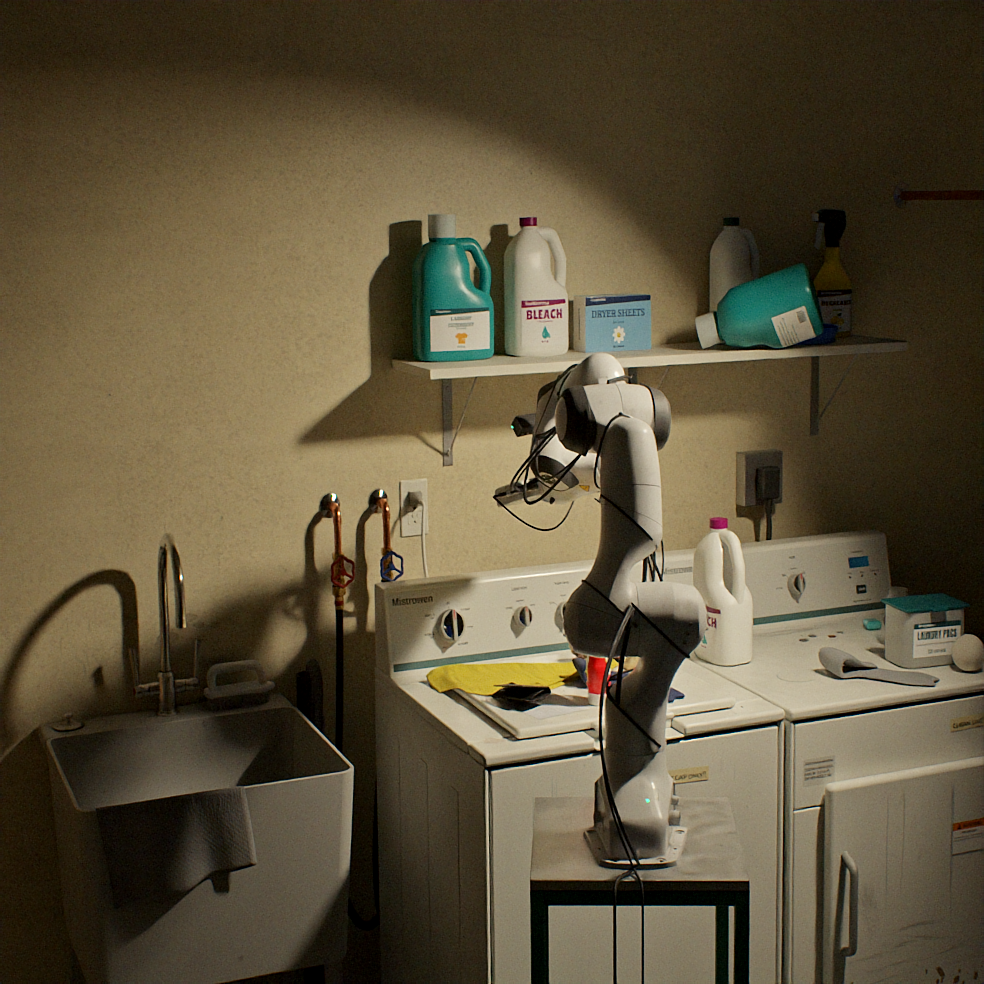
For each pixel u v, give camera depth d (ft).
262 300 12.498
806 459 14.503
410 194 12.853
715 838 9.847
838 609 13.853
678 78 13.625
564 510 13.658
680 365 13.924
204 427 12.435
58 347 11.964
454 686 11.891
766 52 13.912
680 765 11.208
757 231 14.066
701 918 11.407
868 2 14.238
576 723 11.029
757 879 11.549
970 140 14.797
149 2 11.943
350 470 12.912
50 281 11.892
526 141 13.174
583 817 10.213
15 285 11.803
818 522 14.623
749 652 12.560
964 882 12.072
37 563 12.074
